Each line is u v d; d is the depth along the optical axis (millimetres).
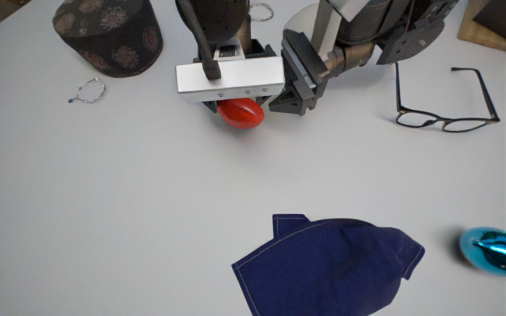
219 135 360
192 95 166
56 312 273
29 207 332
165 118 382
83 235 309
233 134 359
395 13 232
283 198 311
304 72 263
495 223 279
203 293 270
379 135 340
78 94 417
